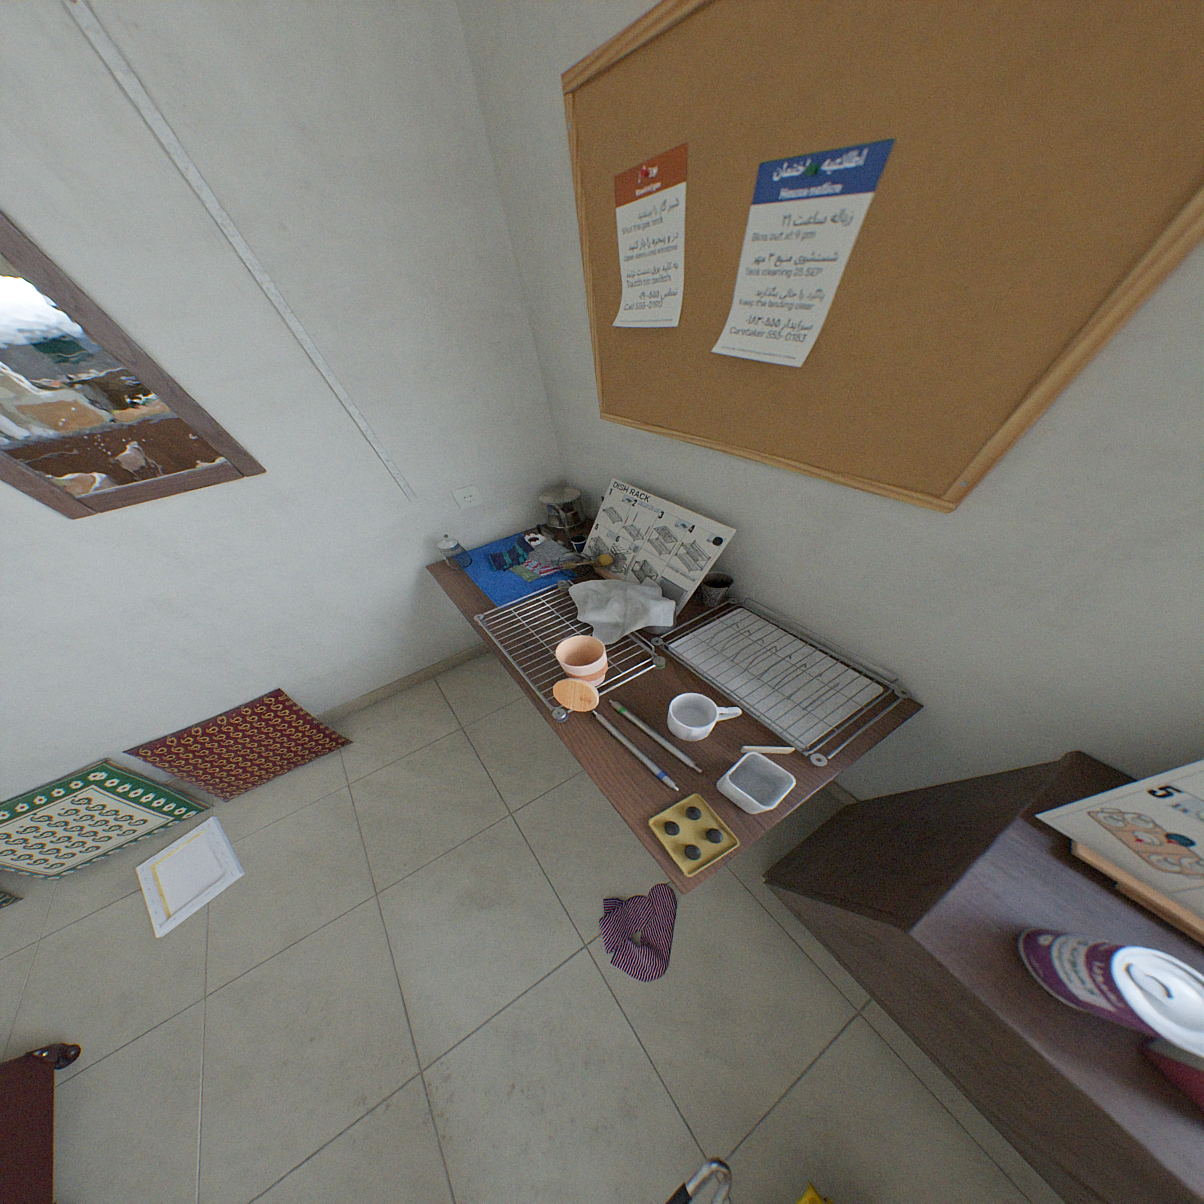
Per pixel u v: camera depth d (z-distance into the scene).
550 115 0.567
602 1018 0.888
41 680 0.939
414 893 1.109
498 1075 0.840
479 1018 0.908
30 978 1.048
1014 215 0.309
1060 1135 0.466
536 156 0.627
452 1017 0.913
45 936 1.120
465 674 1.716
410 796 1.324
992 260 0.331
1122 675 0.449
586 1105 0.798
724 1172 0.623
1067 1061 0.341
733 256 0.484
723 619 0.910
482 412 1.018
